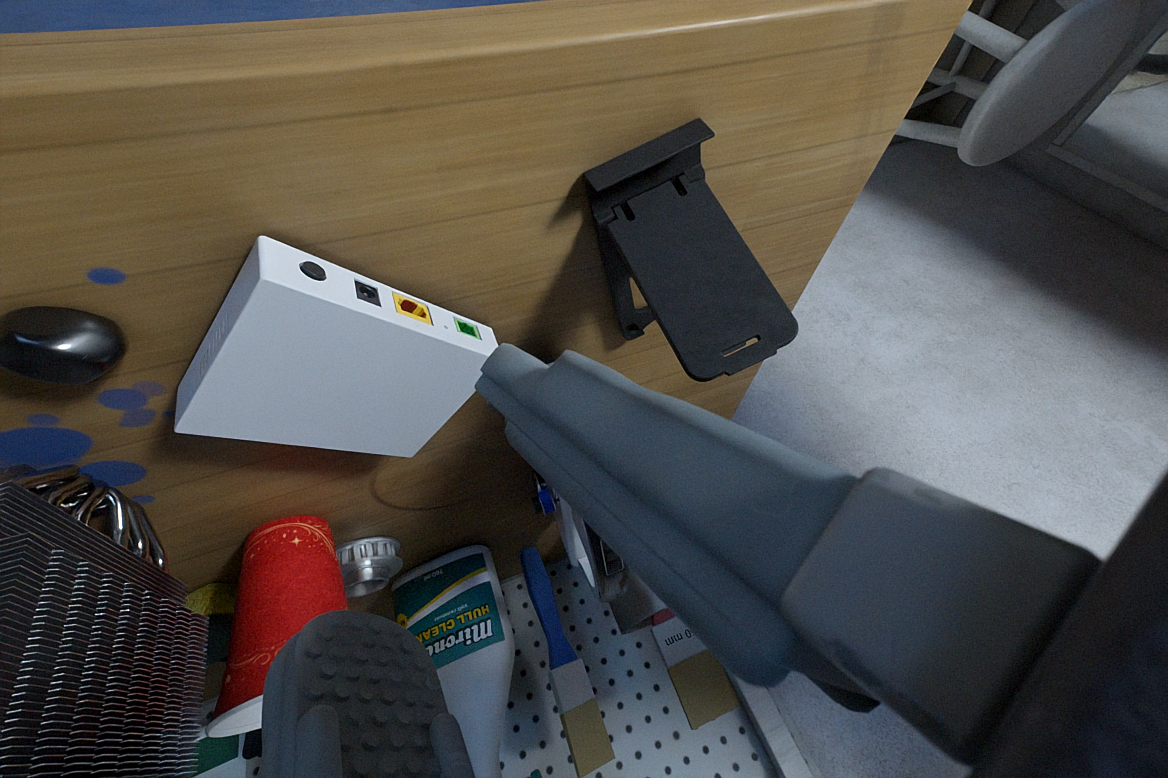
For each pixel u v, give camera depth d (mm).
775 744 524
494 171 180
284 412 201
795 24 181
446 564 464
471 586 453
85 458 217
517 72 157
